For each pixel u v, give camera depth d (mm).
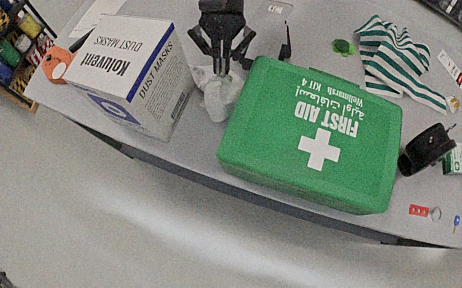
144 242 1245
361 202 340
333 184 353
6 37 1353
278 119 389
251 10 605
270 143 378
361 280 1094
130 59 330
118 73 324
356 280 1098
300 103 395
